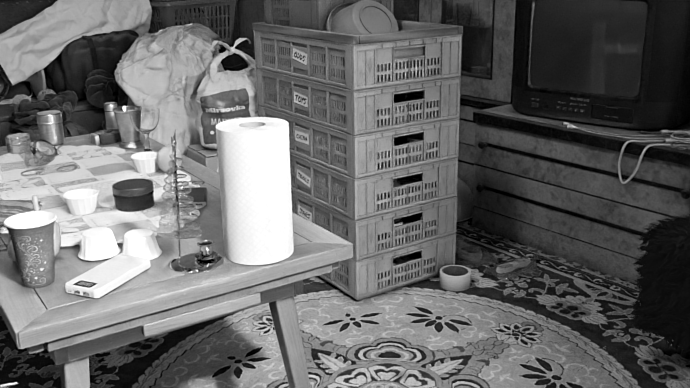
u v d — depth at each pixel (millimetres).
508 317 2182
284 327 1445
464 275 2354
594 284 2384
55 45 3145
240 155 1233
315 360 1974
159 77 2774
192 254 1331
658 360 1936
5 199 1669
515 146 2659
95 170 1901
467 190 3009
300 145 2411
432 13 3133
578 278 2430
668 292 1852
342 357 1986
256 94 2676
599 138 2360
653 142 2268
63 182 1794
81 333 1139
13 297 1189
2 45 3005
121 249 1377
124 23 3328
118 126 2107
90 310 1138
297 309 2261
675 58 2323
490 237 2796
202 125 2637
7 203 1611
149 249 1327
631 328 2102
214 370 1937
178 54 2840
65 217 1547
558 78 2566
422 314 2212
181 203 1240
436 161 2332
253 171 1240
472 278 2448
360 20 2168
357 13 2175
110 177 1822
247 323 2182
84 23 3209
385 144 2208
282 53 2412
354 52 2063
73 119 3135
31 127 2855
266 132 1227
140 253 1320
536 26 2580
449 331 2109
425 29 2181
